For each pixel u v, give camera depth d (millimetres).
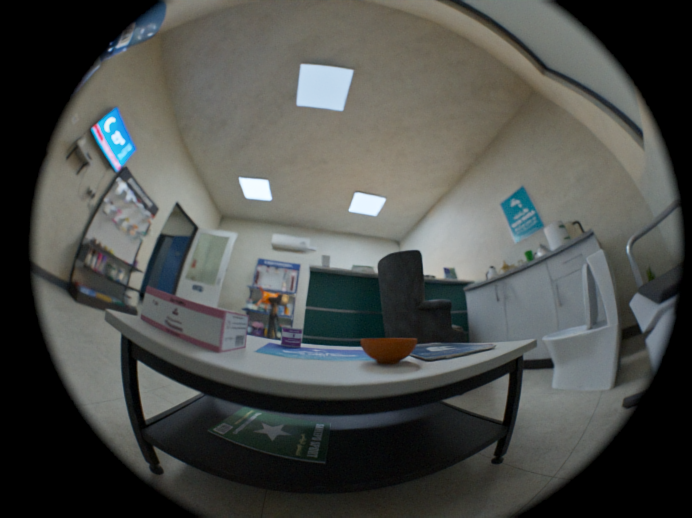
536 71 454
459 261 2554
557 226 801
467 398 666
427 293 2050
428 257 3439
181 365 133
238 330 292
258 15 476
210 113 1547
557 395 281
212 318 234
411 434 286
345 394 179
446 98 1506
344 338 1623
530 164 1338
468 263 2354
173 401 283
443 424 309
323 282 1832
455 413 360
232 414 278
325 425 338
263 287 3553
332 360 335
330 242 4445
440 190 3055
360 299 1842
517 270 1116
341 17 683
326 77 1369
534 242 1345
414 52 1035
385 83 1454
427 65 1158
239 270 3590
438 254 3129
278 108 1728
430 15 489
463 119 1722
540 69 397
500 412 401
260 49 918
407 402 214
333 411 189
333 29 824
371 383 192
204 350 194
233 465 91
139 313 1322
